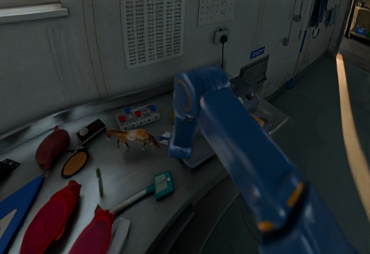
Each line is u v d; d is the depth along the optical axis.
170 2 0.983
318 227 0.173
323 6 2.266
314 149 1.480
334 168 1.322
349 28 4.569
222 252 0.917
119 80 0.905
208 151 0.716
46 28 0.629
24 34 0.581
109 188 0.533
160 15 0.965
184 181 0.577
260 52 1.685
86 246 0.414
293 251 0.164
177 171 0.611
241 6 1.349
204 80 0.339
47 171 0.568
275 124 0.889
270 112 0.980
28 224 0.487
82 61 0.759
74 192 0.483
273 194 0.186
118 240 0.442
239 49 1.473
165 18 0.988
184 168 0.626
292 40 2.082
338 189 1.202
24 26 0.576
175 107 0.404
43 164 0.584
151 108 0.853
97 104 0.811
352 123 1.760
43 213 0.459
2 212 0.499
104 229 0.427
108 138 0.607
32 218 0.494
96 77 0.819
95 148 0.644
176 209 0.502
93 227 0.427
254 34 1.546
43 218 0.457
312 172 1.285
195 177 0.595
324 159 1.386
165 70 1.080
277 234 0.176
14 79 0.594
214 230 0.969
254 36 1.555
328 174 1.278
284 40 1.759
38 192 0.530
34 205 0.511
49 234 0.448
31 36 0.598
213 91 0.332
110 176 0.562
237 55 1.478
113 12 0.812
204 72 0.358
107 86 0.867
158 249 0.497
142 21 0.910
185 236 0.837
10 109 0.613
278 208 0.178
